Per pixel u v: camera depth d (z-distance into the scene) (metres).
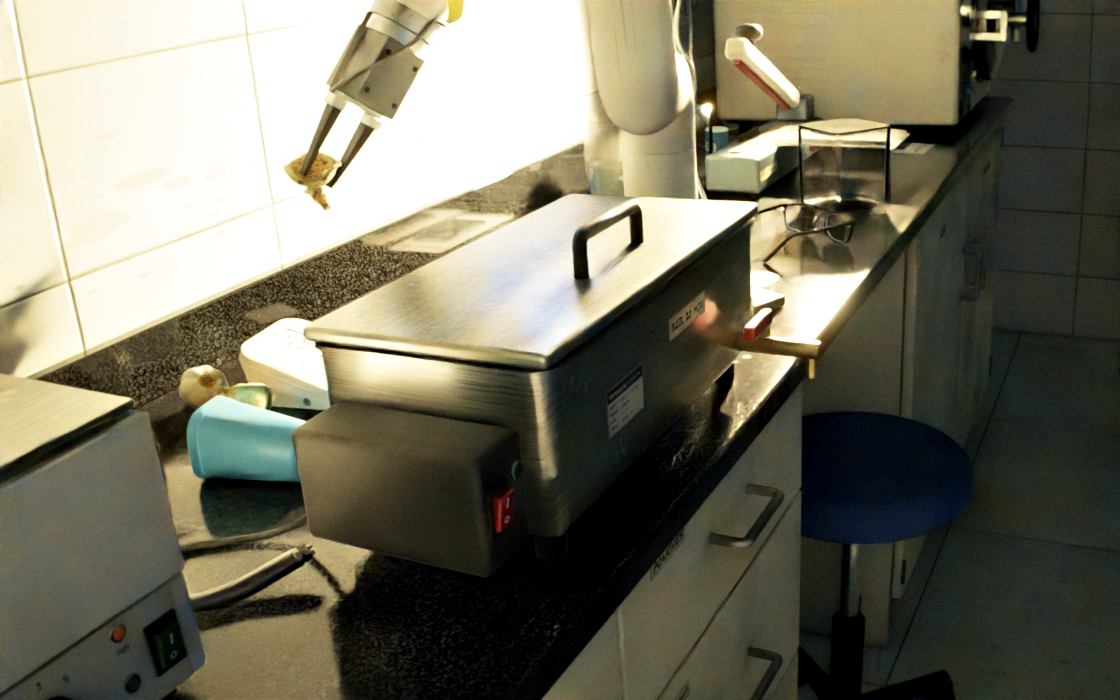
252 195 1.269
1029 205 3.314
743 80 2.267
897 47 2.099
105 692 0.591
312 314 1.327
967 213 2.184
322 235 1.386
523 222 1.012
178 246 1.178
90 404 0.596
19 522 0.534
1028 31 2.178
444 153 1.601
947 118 2.103
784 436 1.172
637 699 0.887
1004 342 3.390
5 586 0.529
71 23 1.020
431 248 1.531
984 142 2.144
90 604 0.579
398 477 0.711
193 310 1.158
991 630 2.035
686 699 0.993
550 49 1.835
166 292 1.170
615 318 0.775
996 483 2.564
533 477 0.735
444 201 1.547
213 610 0.749
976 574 2.217
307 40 1.319
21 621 0.539
